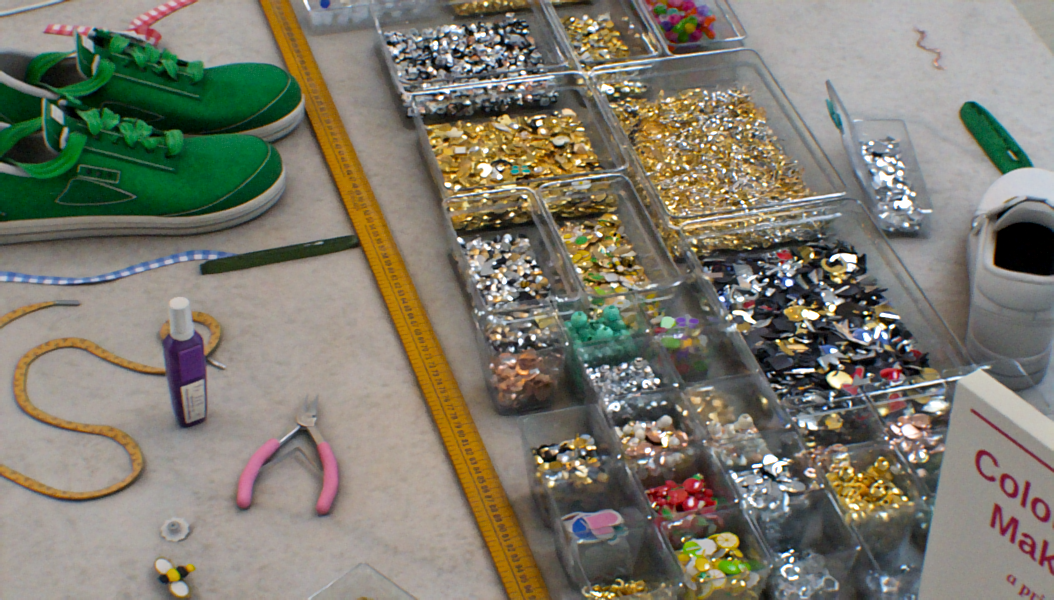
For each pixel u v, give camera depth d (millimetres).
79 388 1570
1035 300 1532
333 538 1452
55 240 1713
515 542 1443
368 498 1483
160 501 1477
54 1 2005
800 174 1769
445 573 1427
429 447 1526
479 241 1698
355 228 1723
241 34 1968
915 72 1934
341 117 1861
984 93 1909
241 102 1799
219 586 1414
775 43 1970
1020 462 1214
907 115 1878
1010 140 1829
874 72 1933
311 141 1831
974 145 1842
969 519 1272
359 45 1956
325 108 1860
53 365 1591
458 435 1527
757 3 2027
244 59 1934
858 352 1593
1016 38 1985
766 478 1443
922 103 1894
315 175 1791
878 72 1933
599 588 1385
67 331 1622
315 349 1610
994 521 1253
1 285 1666
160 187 1699
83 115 1687
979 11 2023
